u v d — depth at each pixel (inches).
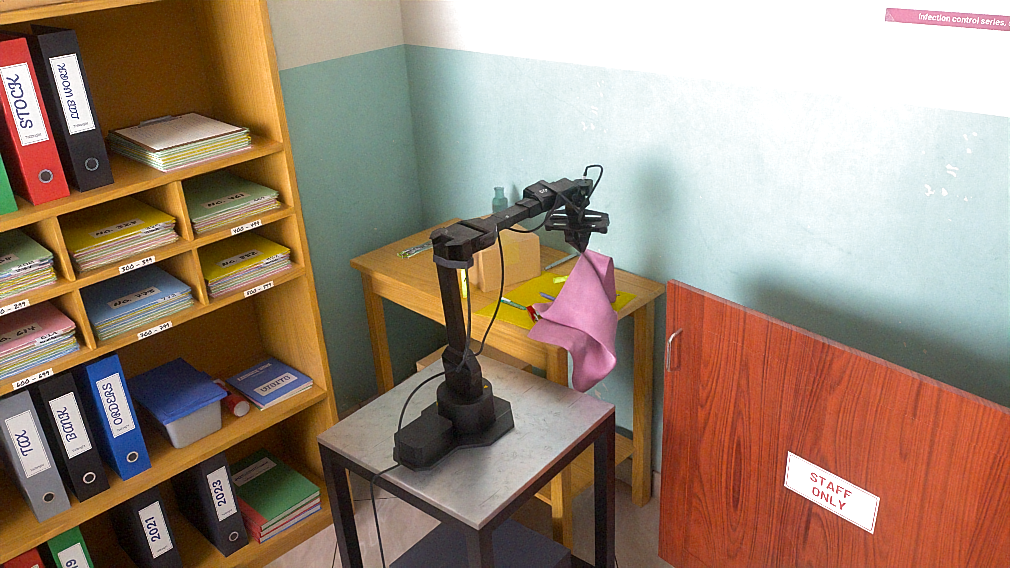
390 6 101.16
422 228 114.86
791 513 67.52
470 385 68.12
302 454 103.21
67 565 76.76
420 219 114.15
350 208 105.15
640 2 76.84
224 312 95.22
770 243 75.72
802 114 69.10
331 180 101.94
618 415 99.13
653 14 76.28
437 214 111.60
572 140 89.15
